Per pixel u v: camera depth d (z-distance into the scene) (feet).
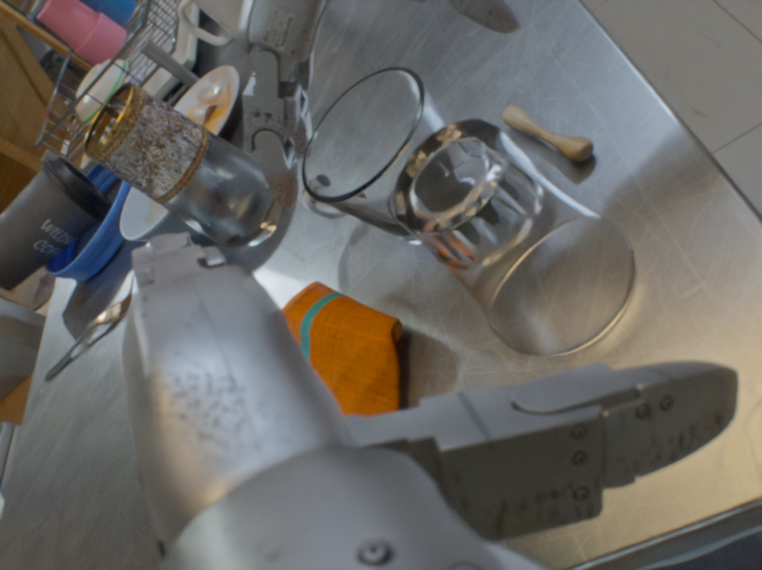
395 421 0.429
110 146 1.283
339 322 1.129
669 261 0.866
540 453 0.401
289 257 1.503
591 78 1.115
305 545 0.241
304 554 0.237
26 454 2.025
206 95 2.319
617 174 0.987
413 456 0.407
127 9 3.184
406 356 1.112
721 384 0.458
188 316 0.421
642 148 0.978
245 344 0.395
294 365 0.393
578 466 0.409
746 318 0.765
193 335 0.399
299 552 0.239
